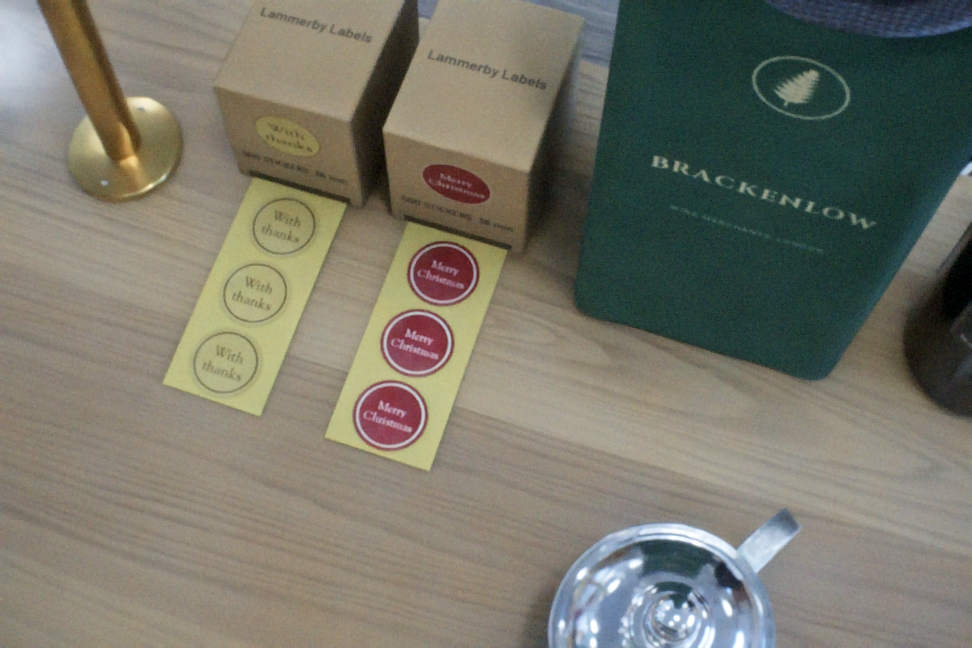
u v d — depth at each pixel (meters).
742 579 0.505
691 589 0.492
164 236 0.656
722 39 0.417
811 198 0.484
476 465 0.611
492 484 0.607
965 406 0.608
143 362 0.628
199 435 0.614
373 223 0.661
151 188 0.663
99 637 0.572
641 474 0.610
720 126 0.461
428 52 0.603
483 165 0.585
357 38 0.605
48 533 0.591
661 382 0.629
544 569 0.591
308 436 0.615
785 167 0.470
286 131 0.614
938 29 0.367
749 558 0.521
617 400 0.625
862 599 0.586
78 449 0.609
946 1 0.351
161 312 0.639
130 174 0.663
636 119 0.472
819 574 0.591
